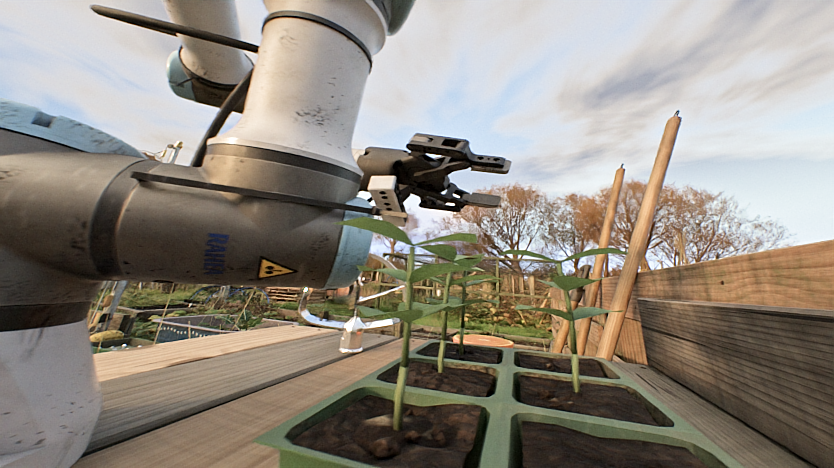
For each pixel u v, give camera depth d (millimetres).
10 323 113
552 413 115
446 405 123
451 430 105
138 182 129
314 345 387
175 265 136
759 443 175
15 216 109
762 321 178
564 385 159
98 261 126
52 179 115
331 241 159
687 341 265
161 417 173
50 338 124
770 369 173
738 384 201
